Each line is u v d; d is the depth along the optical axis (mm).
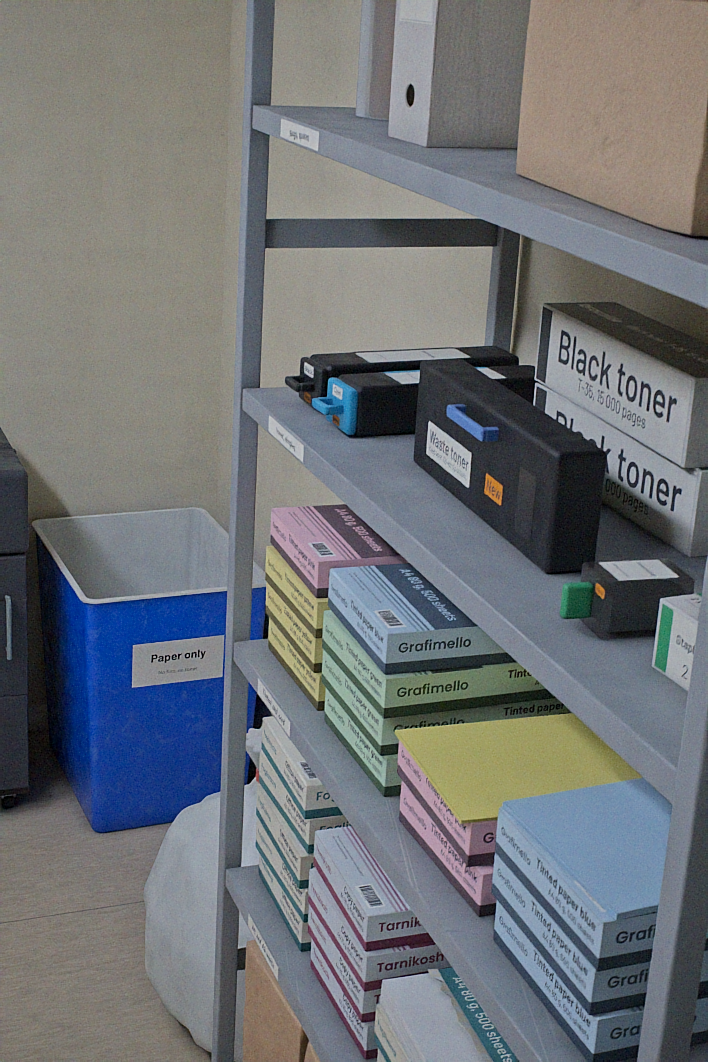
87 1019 2921
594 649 1456
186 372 3802
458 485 1823
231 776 2440
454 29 1727
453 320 2581
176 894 2782
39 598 3860
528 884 1572
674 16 1264
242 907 2418
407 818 1877
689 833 1227
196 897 2727
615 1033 1494
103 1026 2905
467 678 1934
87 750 3472
